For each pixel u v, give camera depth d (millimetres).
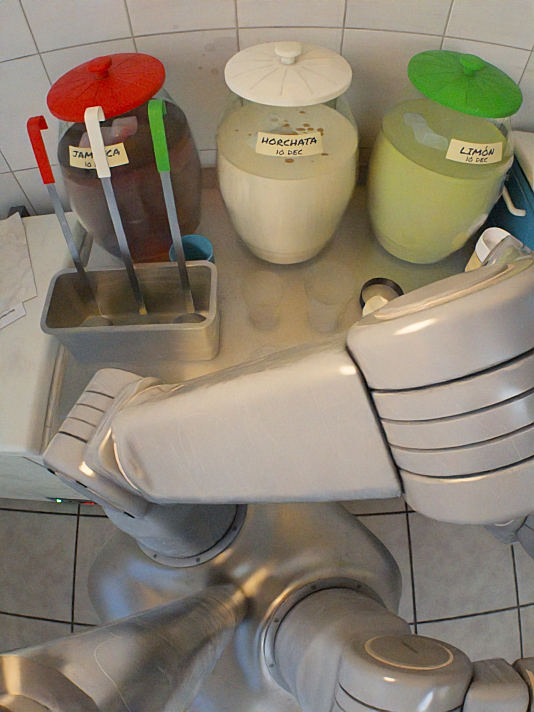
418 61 641
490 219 998
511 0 622
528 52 718
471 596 1378
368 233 997
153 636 146
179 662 143
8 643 1297
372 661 298
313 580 475
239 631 465
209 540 475
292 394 202
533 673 288
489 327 139
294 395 201
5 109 816
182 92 837
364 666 292
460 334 142
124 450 296
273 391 209
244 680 442
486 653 1284
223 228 1006
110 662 102
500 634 1310
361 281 938
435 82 609
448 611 1360
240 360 860
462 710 271
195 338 769
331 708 332
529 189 803
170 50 746
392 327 157
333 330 887
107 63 592
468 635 1318
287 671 391
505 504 150
